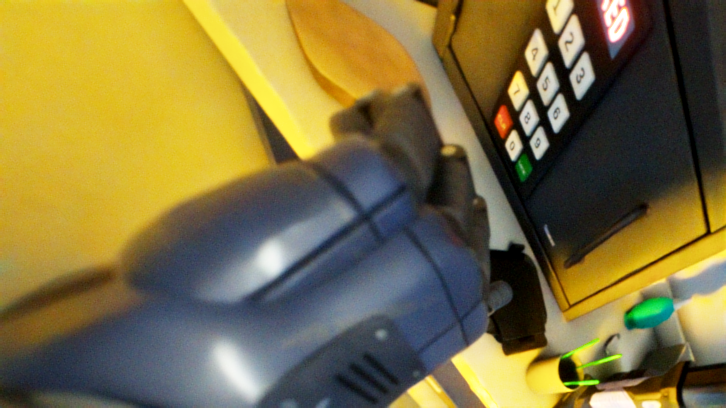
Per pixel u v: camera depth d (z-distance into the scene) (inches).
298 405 2.45
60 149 8.47
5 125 7.51
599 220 10.21
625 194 9.10
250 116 10.40
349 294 2.49
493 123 10.11
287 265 2.10
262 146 11.58
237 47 6.55
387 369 3.18
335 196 2.12
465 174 3.63
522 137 9.78
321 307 2.38
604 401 12.13
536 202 11.37
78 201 9.84
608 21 6.68
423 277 2.87
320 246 2.18
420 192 2.62
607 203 9.64
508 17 8.03
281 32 7.03
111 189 10.05
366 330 2.68
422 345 3.47
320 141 7.54
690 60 6.41
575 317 14.24
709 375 8.74
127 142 9.16
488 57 9.03
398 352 3.15
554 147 9.32
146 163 9.94
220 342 1.98
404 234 2.65
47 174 8.80
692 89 6.68
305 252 2.13
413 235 2.70
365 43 7.82
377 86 8.00
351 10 7.61
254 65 6.69
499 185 11.92
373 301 2.63
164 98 8.72
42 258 10.80
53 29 6.65
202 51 8.28
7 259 10.21
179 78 8.52
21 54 6.71
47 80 7.24
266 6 6.85
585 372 16.07
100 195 10.03
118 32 7.18
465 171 3.65
